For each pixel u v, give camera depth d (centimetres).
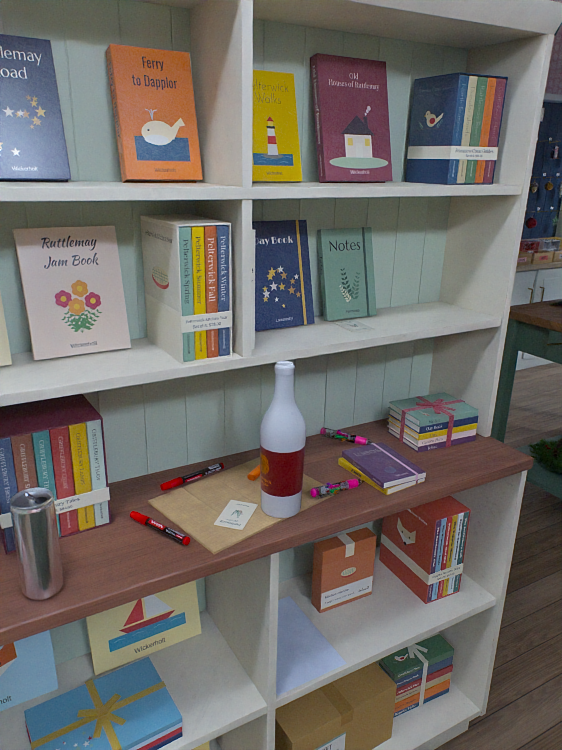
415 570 148.5
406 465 124.4
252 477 121.3
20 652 117.3
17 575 94.1
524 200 126.5
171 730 110.3
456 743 163.9
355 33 117.7
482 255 136.9
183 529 106.0
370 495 118.4
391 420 144.0
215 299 100.1
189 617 134.2
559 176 459.6
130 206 106.3
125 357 103.4
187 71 100.6
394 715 157.9
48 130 91.9
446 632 168.0
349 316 130.8
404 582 153.4
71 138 98.5
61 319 101.0
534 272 423.8
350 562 142.3
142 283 111.6
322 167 115.9
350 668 128.7
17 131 89.8
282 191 98.5
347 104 116.5
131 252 108.9
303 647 133.0
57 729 107.9
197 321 99.5
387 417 154.3
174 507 112.1
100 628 124.2
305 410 140.2
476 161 123.4
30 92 90.2
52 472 98.8
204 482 120.9
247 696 120.8
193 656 130.1
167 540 103.2
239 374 128.2
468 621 159.6
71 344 102.2
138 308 112.5
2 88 88.4
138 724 109.0
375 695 143.8
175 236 94.0
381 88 120.2
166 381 120.1
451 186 116.1
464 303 143.7
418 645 162.0
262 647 116.7
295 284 122.6
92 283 103.0
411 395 156.2
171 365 99.9
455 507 144.1
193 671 126.4
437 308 142.8
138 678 118.4
